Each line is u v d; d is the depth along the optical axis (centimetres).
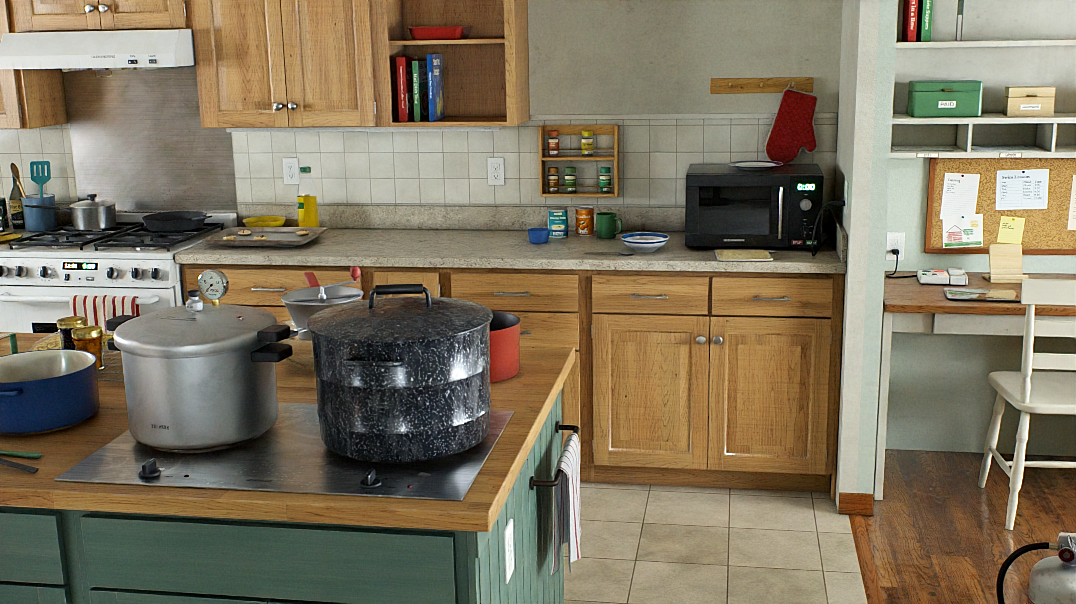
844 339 413.7
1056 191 451.3
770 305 420.6
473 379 227.3
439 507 207.0
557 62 473.1
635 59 467.7
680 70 465.7
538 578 277.6
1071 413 397.3
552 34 470.9
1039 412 398.5
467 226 493.4
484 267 432.3
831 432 429.8
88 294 457.2
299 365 297.1
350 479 219.7
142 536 220.6
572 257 429.6
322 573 215.9
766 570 381.2
